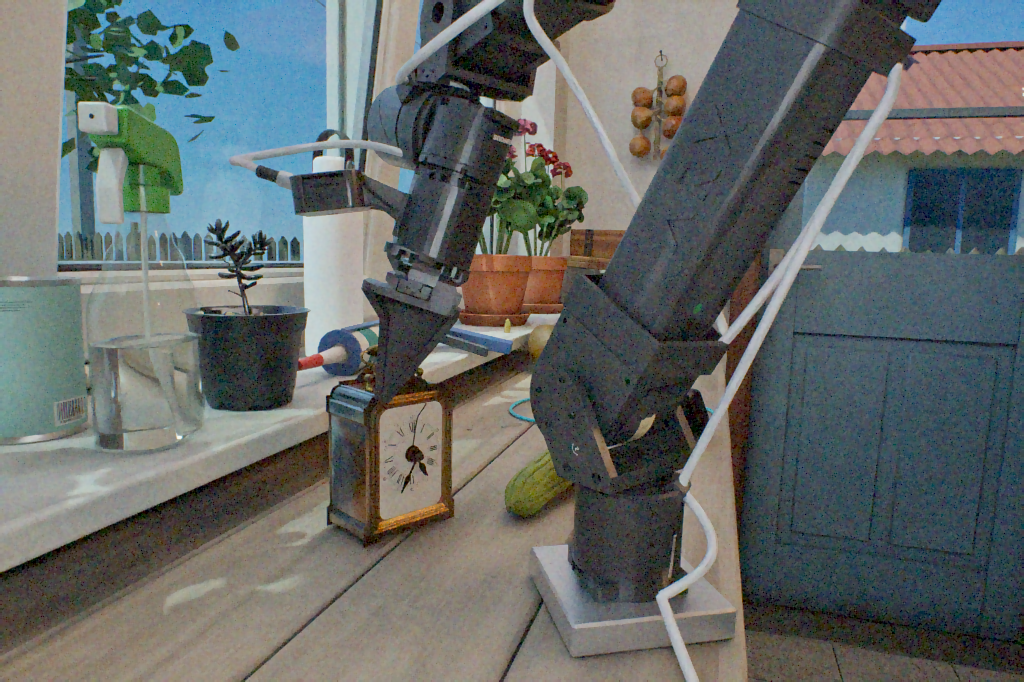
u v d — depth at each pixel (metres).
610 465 0.325
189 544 0.437
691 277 0.299
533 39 0.400
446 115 0.424
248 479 0.565
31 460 0.401
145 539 0.442
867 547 1.909
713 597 0.349
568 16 0.384
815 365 1.889
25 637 0.325
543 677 0.308
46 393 0.439
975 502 1.805
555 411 0.346
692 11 1.726
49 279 0.482
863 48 0.254
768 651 1.771
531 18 0.343
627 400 0.323
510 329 1.149
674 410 0.369
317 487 0.559
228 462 0.448
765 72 0.264
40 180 0.510
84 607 0.355
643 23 1.766
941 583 1.851
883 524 1.889
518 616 0.361
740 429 1.803
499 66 0.425
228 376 0.530
